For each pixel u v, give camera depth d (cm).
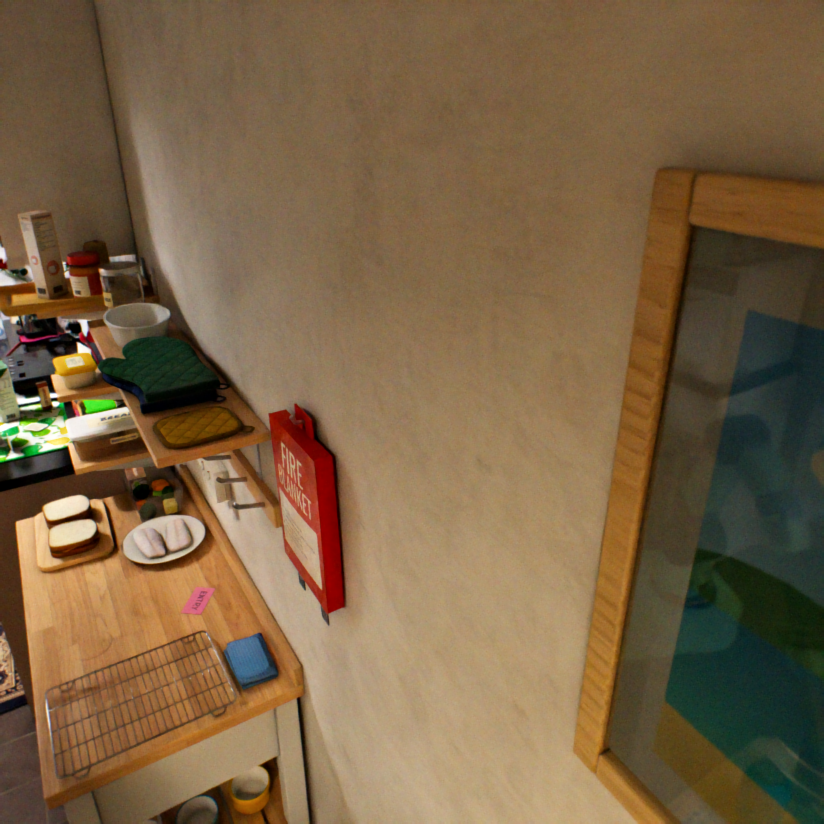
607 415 42.8
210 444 106.5
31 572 158.5
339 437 84.4
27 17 158.1
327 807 134.7
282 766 136.4
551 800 59.1
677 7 32.6
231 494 149.4
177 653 135.7
